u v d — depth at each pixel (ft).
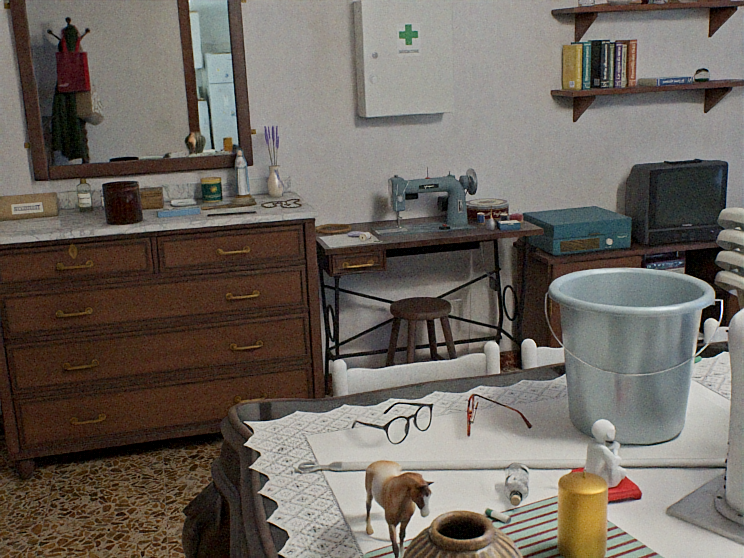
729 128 14.095
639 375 5.154
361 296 12.878
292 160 12.567
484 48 12.849
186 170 12.153
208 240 10.868
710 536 4.357
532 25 12.939
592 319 5.162
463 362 6.985
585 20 12.753
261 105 12.287
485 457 5.262
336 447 5.473
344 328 13.344
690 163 12.598
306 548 4.384
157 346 11.026
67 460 11.544
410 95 12.249
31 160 11.751
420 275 13.435
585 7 12.312
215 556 6.129
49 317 10.634
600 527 4.121
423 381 6.994
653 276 5.739
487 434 5.565
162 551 9.352
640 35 13.373
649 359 5.119
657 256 13.461
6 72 11.436
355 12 12.171
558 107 13.331
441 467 5.114
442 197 12.640
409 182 12.181
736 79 13.634
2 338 10.553
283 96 12.330
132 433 11.210
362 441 5.540
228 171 12.391
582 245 12.453
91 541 9.607
